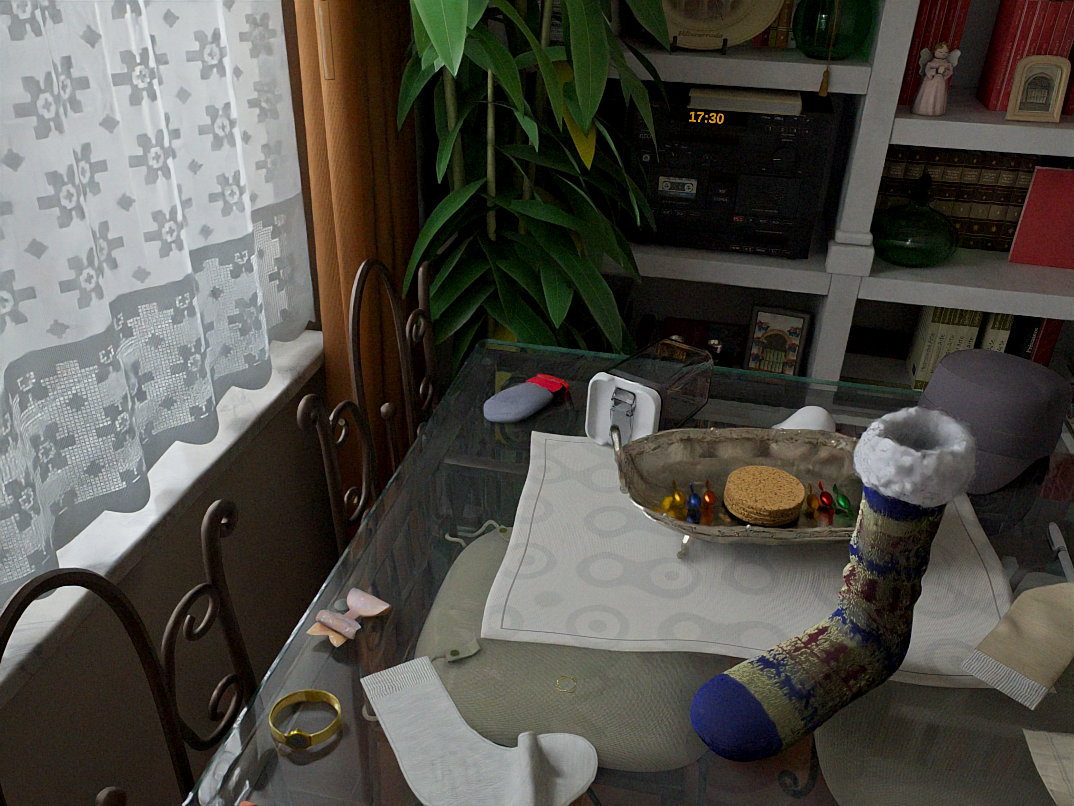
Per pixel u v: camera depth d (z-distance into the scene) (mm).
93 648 1140
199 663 1401
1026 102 1611
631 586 1004
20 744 1034
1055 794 786
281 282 1439
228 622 834
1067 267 1800
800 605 985
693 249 1845
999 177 1813
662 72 1671
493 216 1500
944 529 1108
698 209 1789
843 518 1076
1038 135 1590
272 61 1294
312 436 1699
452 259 1485
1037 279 1750
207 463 1223
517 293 1562
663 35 1380
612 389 1212
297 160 1416
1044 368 1248
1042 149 1599
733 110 1647
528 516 1107
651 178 1776
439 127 1482
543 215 1474
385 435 1652
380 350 1562
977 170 1813
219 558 808
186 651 1358
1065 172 1723
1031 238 1793
